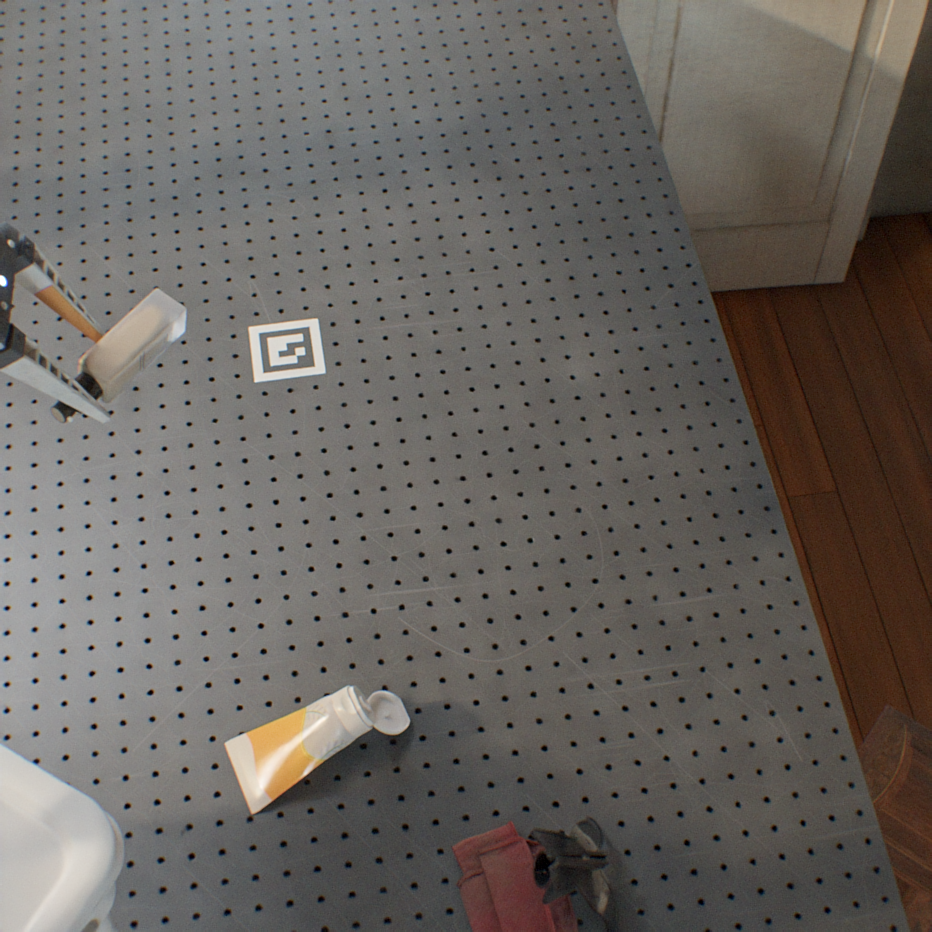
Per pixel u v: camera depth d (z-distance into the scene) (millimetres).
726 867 1224
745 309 2530
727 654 1331
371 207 1627
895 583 2235
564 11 1819
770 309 2531
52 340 1519
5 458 1437
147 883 1206
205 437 1454
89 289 1558
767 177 2322
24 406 1472
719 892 1209
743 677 1319
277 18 1805
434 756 1273
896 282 2571
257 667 1317
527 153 1678
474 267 1581
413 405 1479
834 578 2238
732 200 2356
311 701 1300
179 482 1425
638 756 1276
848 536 2280
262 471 1433
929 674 2150
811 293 2553
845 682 2142
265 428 1461
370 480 1429
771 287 2558
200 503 1412
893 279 2575
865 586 2231
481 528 1401
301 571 1372
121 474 1429
